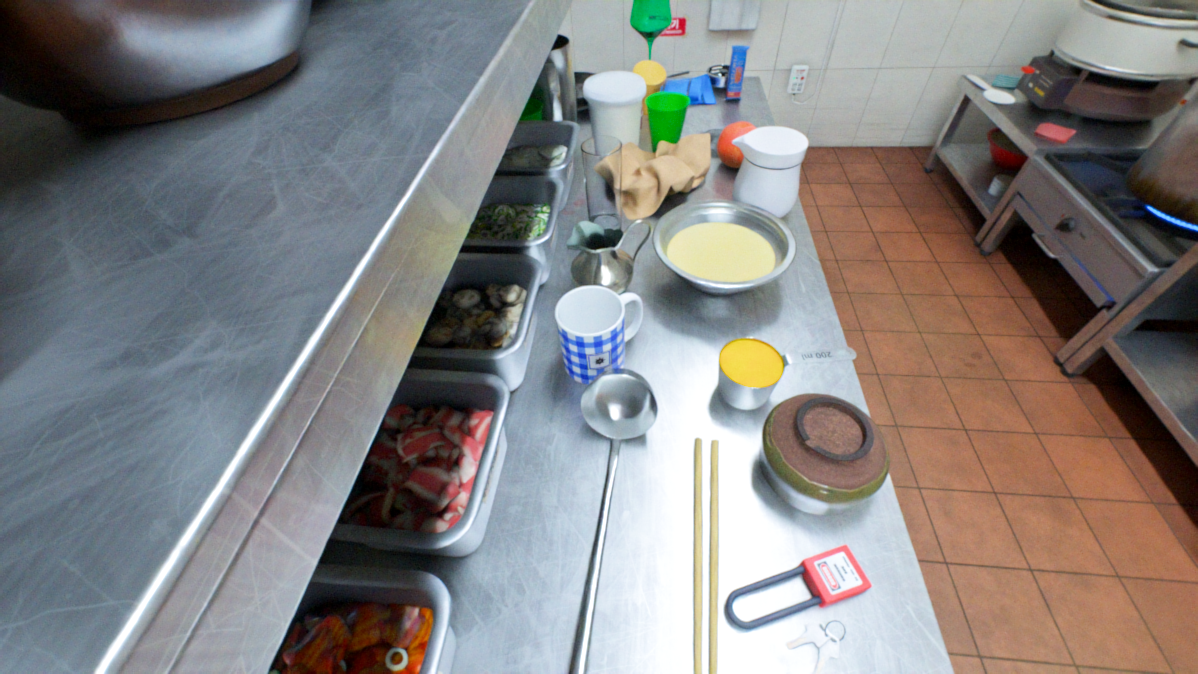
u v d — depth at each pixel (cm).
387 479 46.8
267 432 8.7
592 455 53.6
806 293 69.0
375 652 37.1
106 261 12.0
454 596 44.7
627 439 54.8
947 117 246.1
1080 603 114.2
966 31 217.6
